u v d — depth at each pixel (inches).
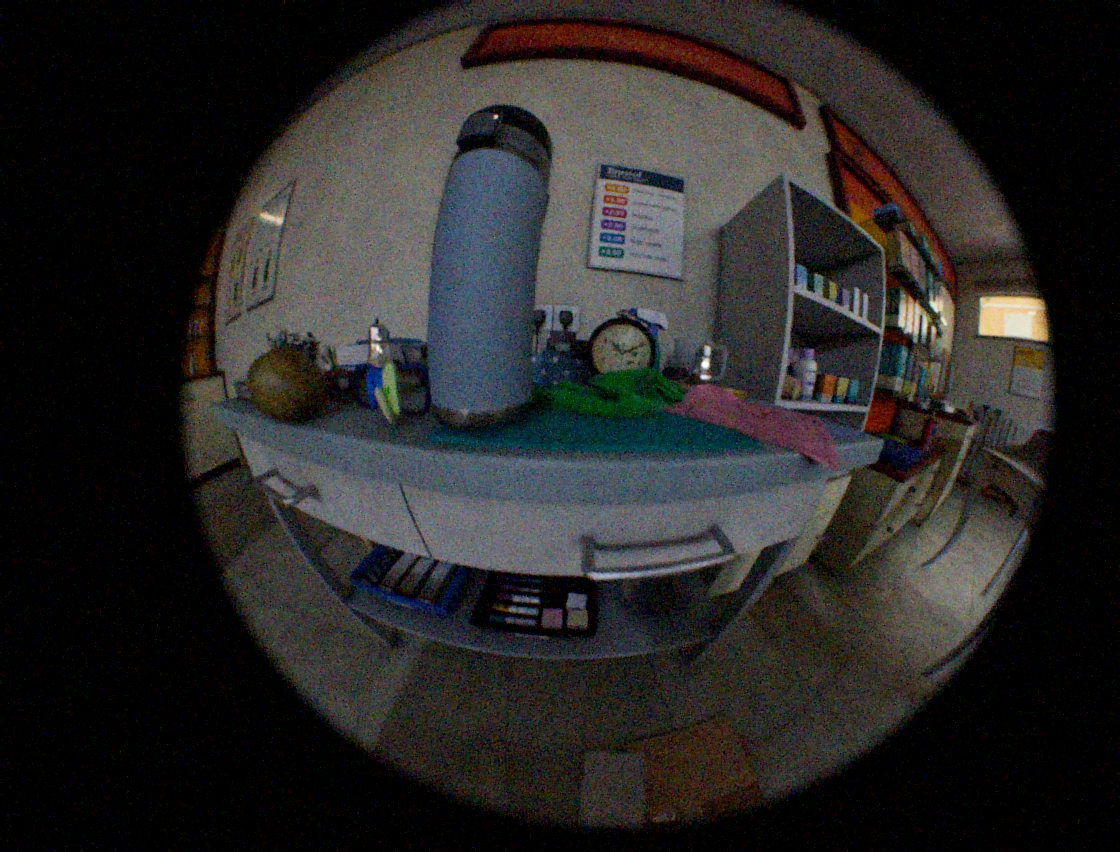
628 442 5.32
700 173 20.17
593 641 12.26
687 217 21.80
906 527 26.45
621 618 14.56
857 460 5.95
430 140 13.70
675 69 13.20
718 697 10.74
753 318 18.43
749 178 20.67
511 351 4.90
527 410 5.91
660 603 16.05
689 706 10.31
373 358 8.38
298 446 3.16
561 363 13.77
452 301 3.78
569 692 11.87
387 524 5.41
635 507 6.21
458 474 4.08
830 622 15.42
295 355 3.16
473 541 5.93
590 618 14.30
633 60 12.30
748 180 20.75
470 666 12.09
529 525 5.96
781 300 14.64
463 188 3.12
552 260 21.58
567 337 19.51
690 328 25.42
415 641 12.17
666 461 4.67
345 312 18.14
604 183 19.36
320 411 4.62
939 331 31.78
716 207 21.69
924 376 22.81
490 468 4.13
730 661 14.62
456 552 6.00
